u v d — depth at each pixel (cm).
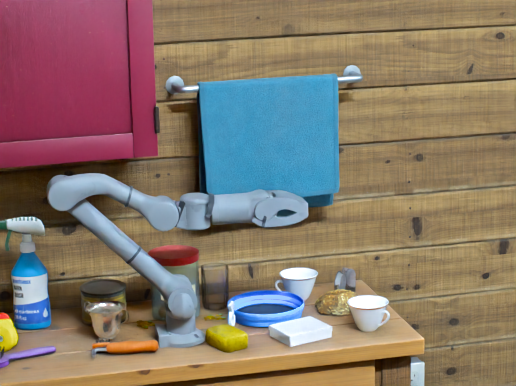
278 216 303.8
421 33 338.6
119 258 333.6
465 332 360.3
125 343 300.0
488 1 340.7
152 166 330.4
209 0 324.3
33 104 297.9
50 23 294.7
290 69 332.9
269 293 331.1
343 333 310.3
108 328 307.2
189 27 324.7
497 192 353.3
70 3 294.8
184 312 300.7
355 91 338.0
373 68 337.7
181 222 300.4
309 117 326.5
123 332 314.5
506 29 343.6
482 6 340.7
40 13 293.7
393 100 340.8
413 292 354.1
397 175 345.7
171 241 335.8
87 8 295.9
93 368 292.5
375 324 309.5
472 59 343.3
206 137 321.5
